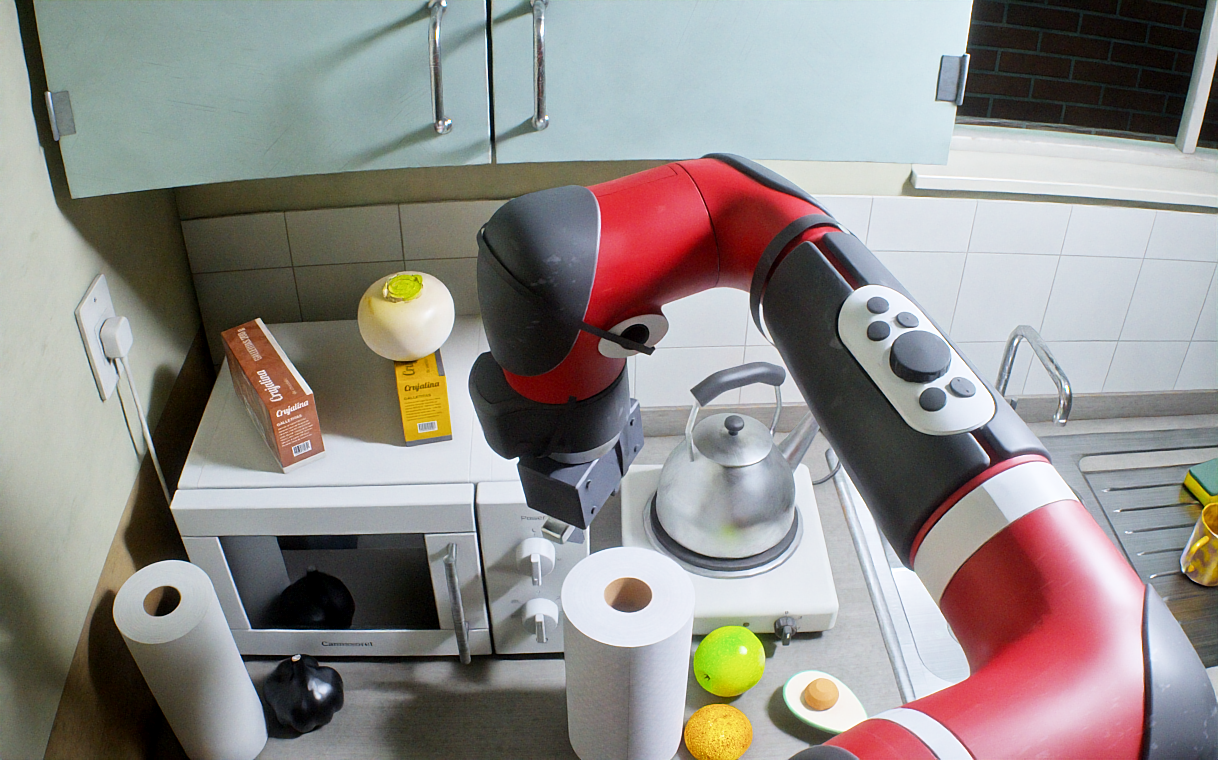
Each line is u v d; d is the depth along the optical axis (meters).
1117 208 1.313
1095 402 1.526
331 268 1.269
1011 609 0.422
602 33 0.808
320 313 1.309
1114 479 1.440
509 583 1.071
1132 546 1.327
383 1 0.769
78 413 0.903
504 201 1.237
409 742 1.059
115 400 1.000
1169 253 1.366
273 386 0.987
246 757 1.010
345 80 0.808
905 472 0.479
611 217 0.597
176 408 1.196
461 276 1.297
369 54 0.796
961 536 0.452
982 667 0.410
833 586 1.186
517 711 1.102
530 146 0.867
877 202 1.283
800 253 0.568
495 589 1.076
